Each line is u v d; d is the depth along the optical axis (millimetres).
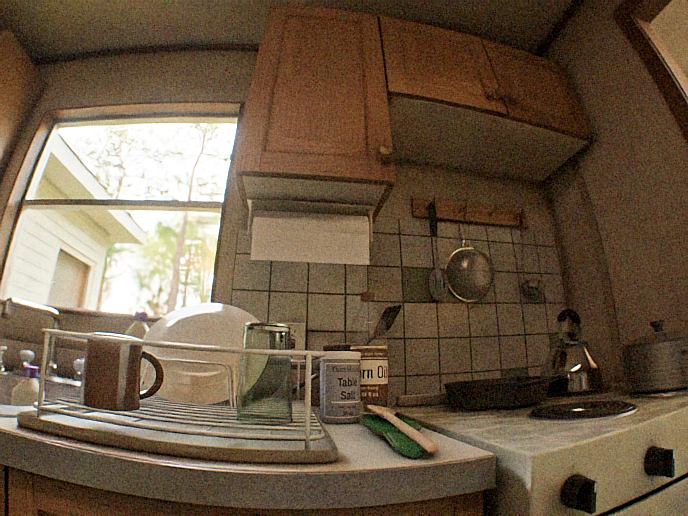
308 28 908
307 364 356
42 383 302
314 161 749
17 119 977
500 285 1080
